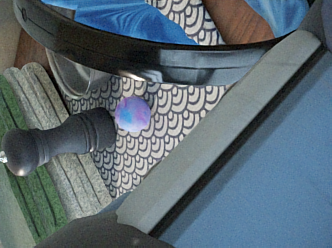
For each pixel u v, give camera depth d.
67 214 0.699
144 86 0.568
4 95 0.732
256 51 0.256
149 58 0.248
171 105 0.533
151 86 0.557
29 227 0.662
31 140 0.597
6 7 0.792
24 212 0.668
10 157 0.590
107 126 0.640
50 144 0.612
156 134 0.571
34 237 0.659
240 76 0.260
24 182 0.686
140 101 0.555
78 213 0.680
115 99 0.630
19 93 0.753
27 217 0.670
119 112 0.552
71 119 0.633
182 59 0.248
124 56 0.250
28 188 0.683
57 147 0.618
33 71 0.789
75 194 0.698
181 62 0.249
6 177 0.684
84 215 0.686
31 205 0.674
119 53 0.250
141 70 0.252
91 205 0.698
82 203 0.691
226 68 0.255
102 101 0.660
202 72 0.253
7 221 0.736
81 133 0.625
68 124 0.630
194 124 0.508
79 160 0.731
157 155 0.579
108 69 0.256
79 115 0.638
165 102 0.542
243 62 0.256
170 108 0.536
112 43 0.248
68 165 0.712
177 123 0.531
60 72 0.673
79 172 0.712
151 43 0.245
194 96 0.497
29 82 0.771
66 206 0.696
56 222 0.679
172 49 0.245
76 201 0.687
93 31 0.249
